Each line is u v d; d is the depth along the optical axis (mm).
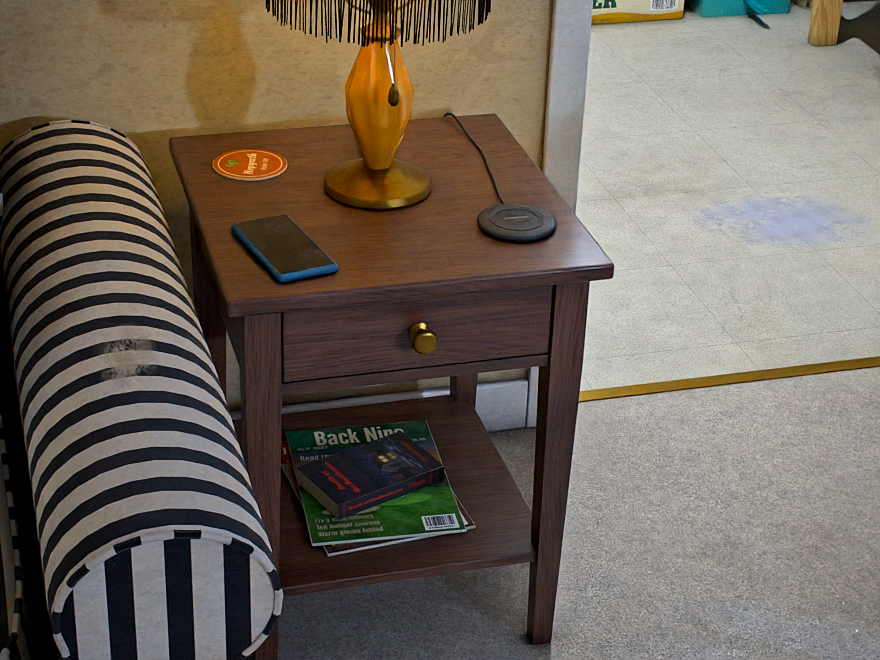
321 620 2396
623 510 2649
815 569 2537
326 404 2715
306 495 2376
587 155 3812
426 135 2388
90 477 1625
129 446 1651
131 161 2274
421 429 2531
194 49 2396
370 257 2064
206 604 1583
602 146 3858
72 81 2371
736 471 2752
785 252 3432
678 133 3937
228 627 1603
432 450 2484
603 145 3863
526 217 2149
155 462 1627
